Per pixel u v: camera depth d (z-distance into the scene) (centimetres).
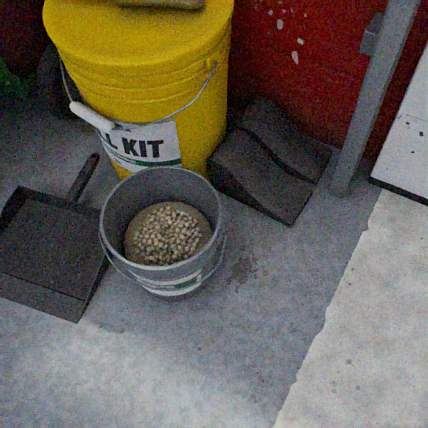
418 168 86.7
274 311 82.3
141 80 66.1
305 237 90.1
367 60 80.5
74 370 77.6
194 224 78.0
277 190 92.5
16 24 89.2
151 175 76.7
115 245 74.2
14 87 93.6
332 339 79.4
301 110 98.4
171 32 66.6
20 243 90.5
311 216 92.6
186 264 66.7
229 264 87.4
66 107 100.2
